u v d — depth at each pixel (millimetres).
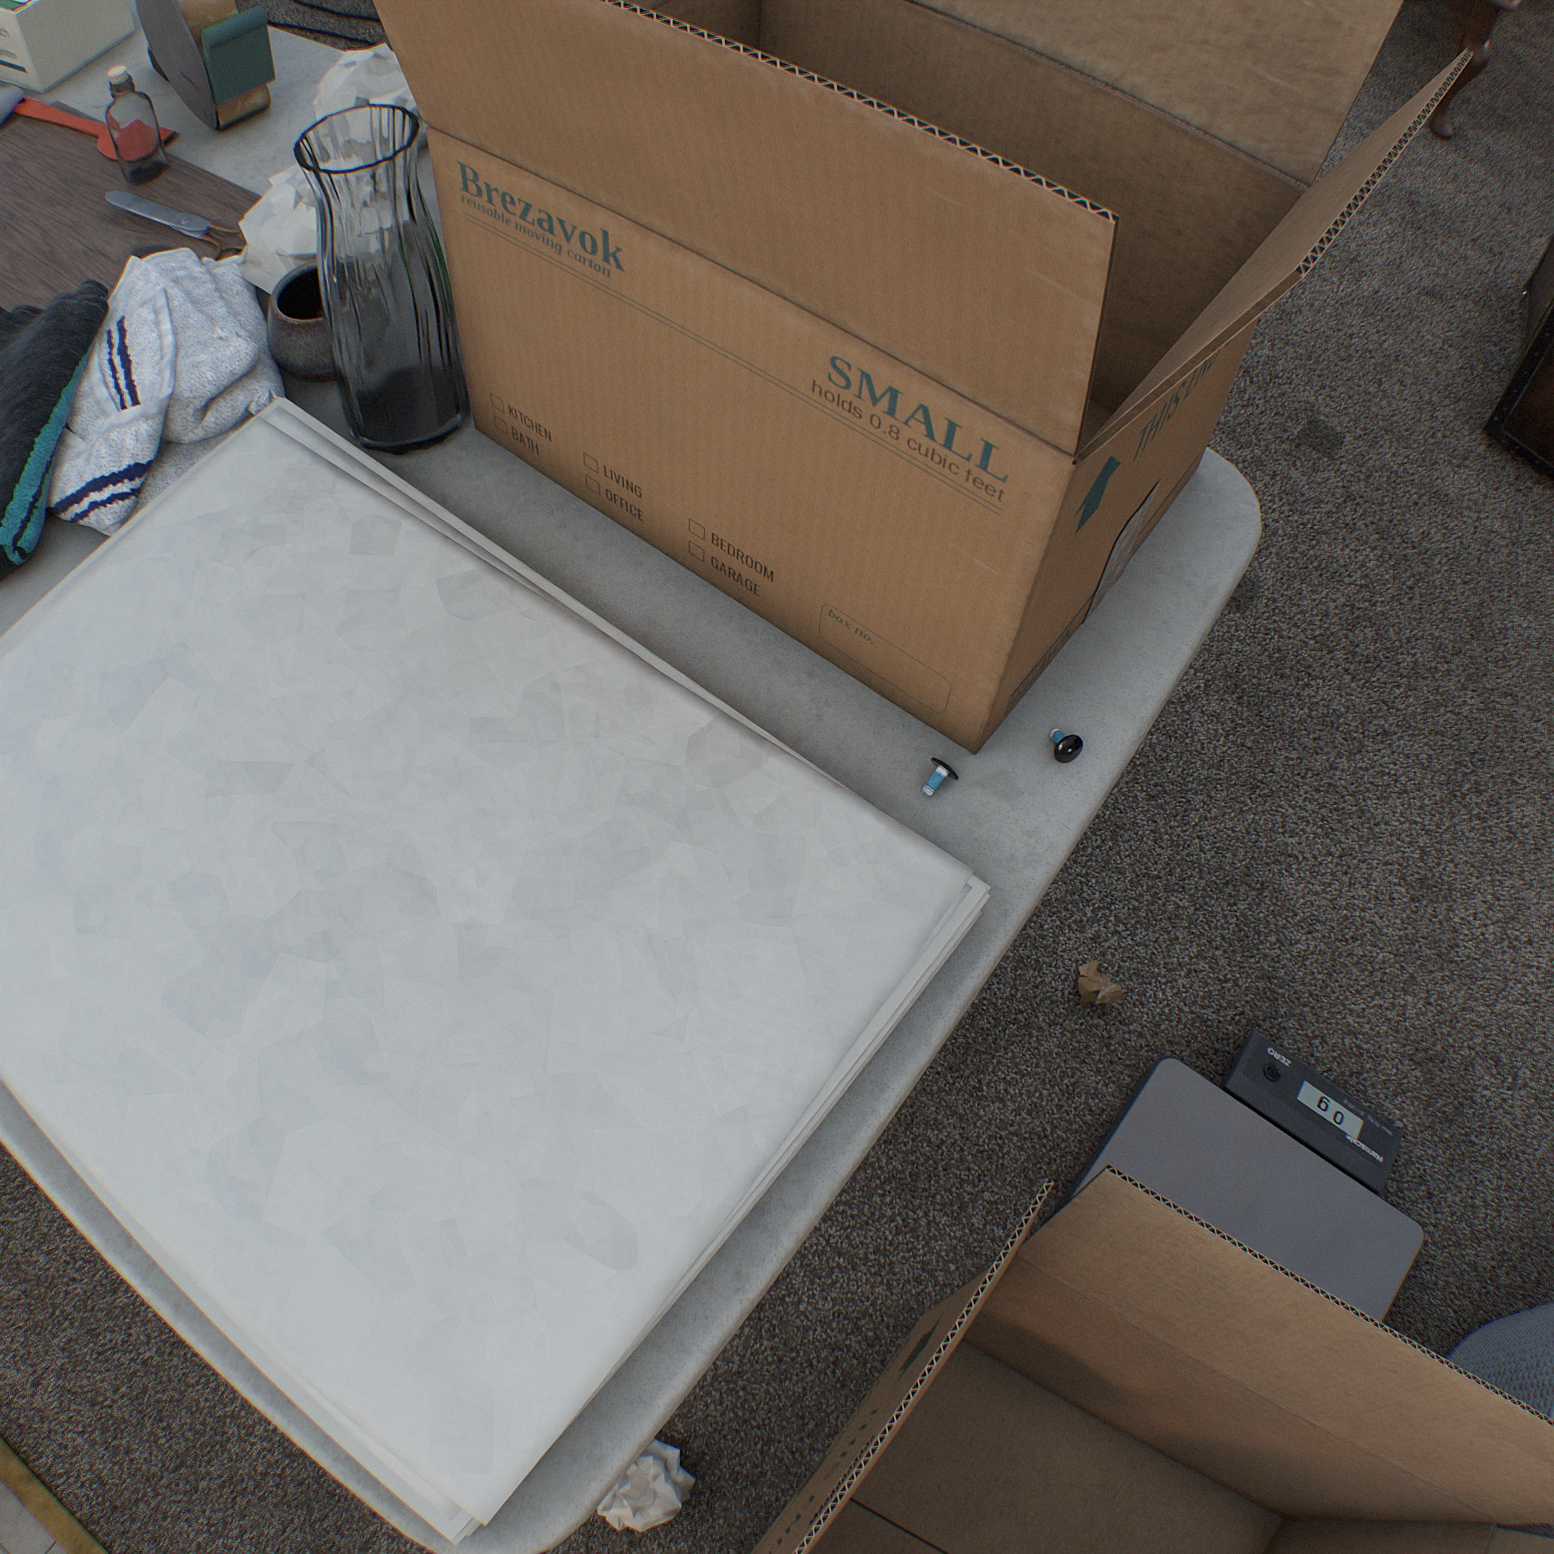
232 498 686
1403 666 1660
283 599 653
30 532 678
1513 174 2397
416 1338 477
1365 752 1583
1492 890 1491
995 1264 671
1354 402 1923
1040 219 375
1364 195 398
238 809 590
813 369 537
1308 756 1576
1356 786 1560
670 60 418
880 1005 565
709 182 475
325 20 2363
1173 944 1436
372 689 629
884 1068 586
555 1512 473
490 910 575
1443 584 1742
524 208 577
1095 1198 729
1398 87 2536
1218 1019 1393
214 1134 511
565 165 529
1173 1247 717
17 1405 1066
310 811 593
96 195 883
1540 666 1685
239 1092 522
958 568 572
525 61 472
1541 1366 969
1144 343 742
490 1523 468
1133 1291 795
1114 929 1447
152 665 627
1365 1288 1189
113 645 632
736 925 580
